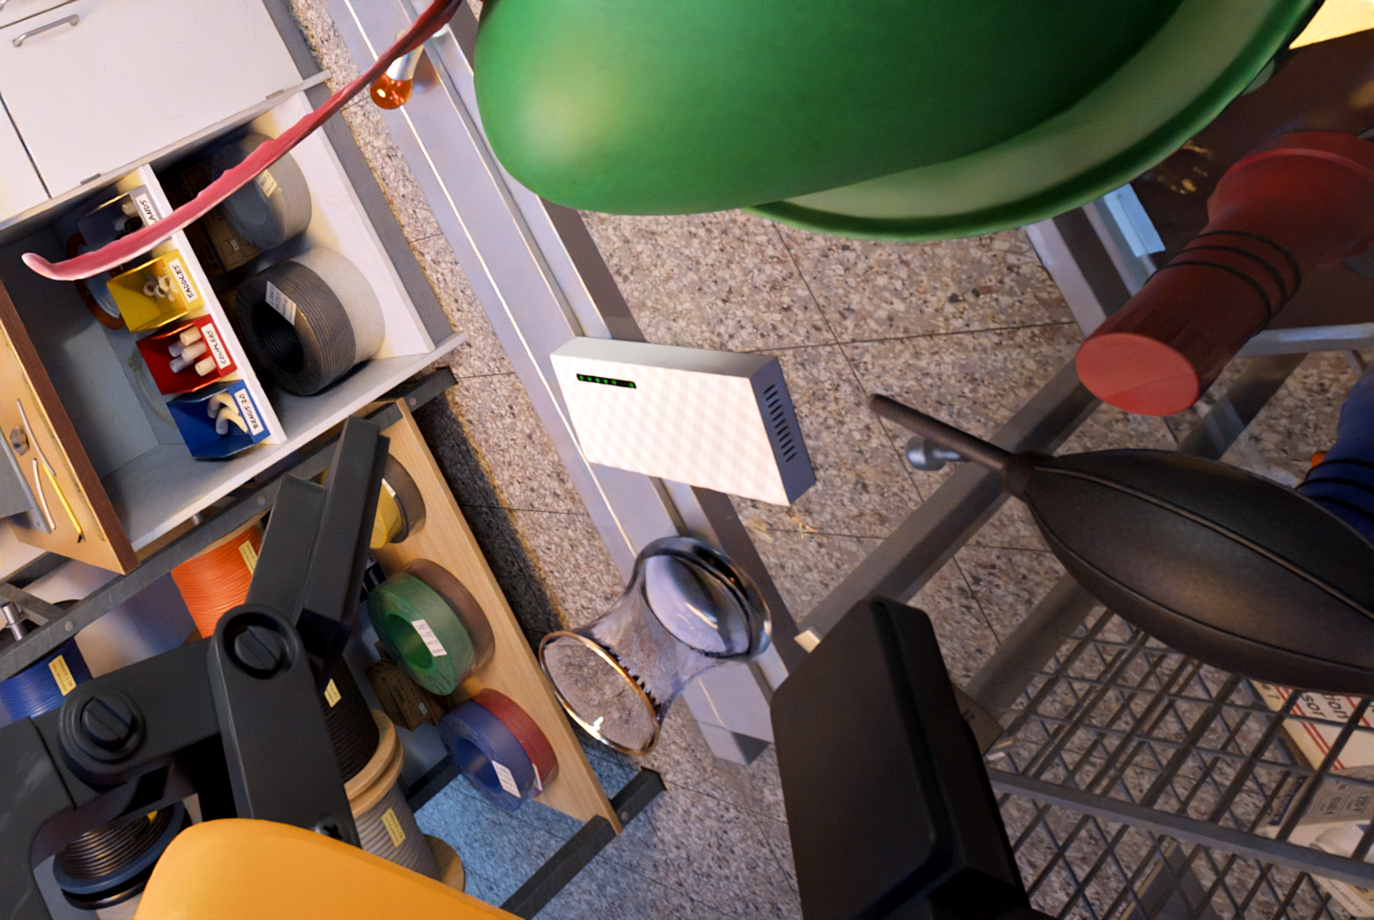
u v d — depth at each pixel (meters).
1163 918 0.673
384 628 2.248
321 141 2.062
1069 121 0.317
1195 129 0.289
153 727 0.130
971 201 0.349
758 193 0.320
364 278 2.114
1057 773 1.404
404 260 2.100
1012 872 0.126
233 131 2.318
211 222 2.380
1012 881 0.118
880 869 0.129
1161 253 0.713
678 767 2.051
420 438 2.099
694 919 2.200
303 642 0.141
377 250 2.048
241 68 2.014
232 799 0.140
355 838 0.117
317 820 0.118
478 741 2.142
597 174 0.319
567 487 2.001
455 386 2.168
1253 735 1.190
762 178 0.311
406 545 2.287
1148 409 0.390
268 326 2.231
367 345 2.120
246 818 0.119
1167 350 0.377
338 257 2.144
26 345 1.729
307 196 2.162
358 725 2.036
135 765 0.126
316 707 0.129
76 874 1.856
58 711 0.134
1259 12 0.274
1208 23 0.282
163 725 0.131
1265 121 0.644
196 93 1.968
